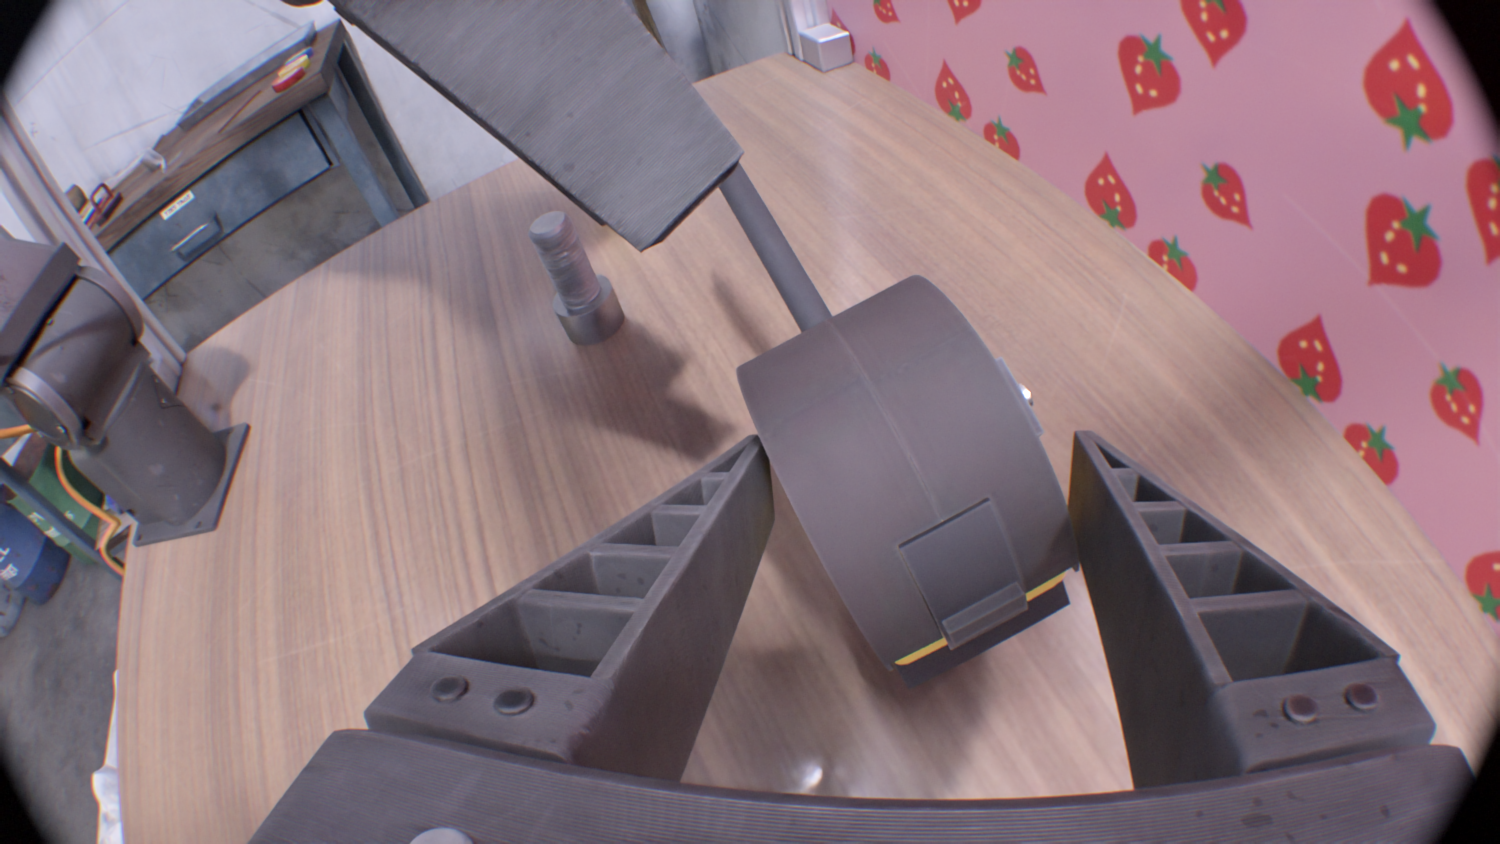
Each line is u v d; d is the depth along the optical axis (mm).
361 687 253
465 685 73
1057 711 200
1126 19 240
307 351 408
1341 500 212
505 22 77
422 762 52
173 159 1016
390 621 271
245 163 1035
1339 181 180
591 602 92
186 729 251
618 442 305
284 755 237
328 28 1304
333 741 56
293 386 388
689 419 305
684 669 98
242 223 1107
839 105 447
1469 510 162
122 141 1245
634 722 79
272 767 234
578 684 74
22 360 221
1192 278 287
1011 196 356
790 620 241
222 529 327
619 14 82
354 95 1468
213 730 249
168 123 1300
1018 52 320
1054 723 198
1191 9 204
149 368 303
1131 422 258
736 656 237
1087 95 292
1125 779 180
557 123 86
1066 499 245
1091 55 273
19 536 1433
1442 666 157
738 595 127
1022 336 296
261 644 275
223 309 1732
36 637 1474
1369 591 187
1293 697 53
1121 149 291
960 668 217
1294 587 72
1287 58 174
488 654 89
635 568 105
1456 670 153
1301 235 211
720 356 324
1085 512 126
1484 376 143
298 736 242
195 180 1004
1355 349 205
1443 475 174
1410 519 196
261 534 318
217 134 984
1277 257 229
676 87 91
